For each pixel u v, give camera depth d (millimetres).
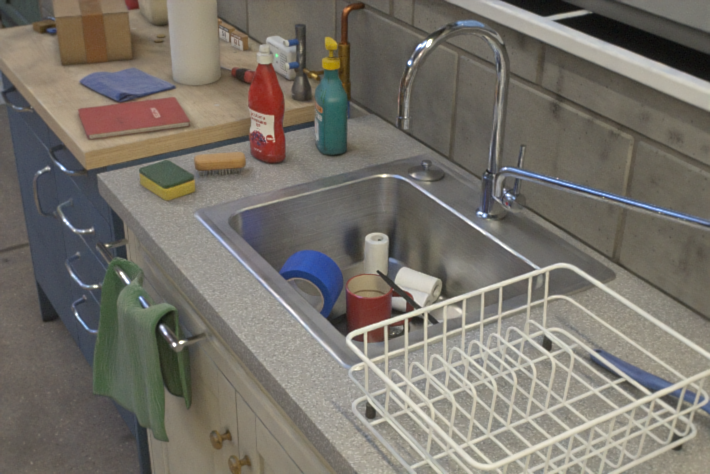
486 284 1724
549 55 1638
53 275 2756
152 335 1643
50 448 2572
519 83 1725
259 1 2520
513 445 1231
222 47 2542
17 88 2374
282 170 1911
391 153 1985
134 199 1798
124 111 2130
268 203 1789
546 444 1046
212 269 1589
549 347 1400
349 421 1267
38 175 2462
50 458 2539
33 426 2647
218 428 1772
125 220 1794
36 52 2495
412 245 1903
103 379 1899
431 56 1930
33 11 4688
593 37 1545
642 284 1563
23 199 2866
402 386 1331
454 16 1835
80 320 2387
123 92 2204
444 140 1962
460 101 1882
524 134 1743
